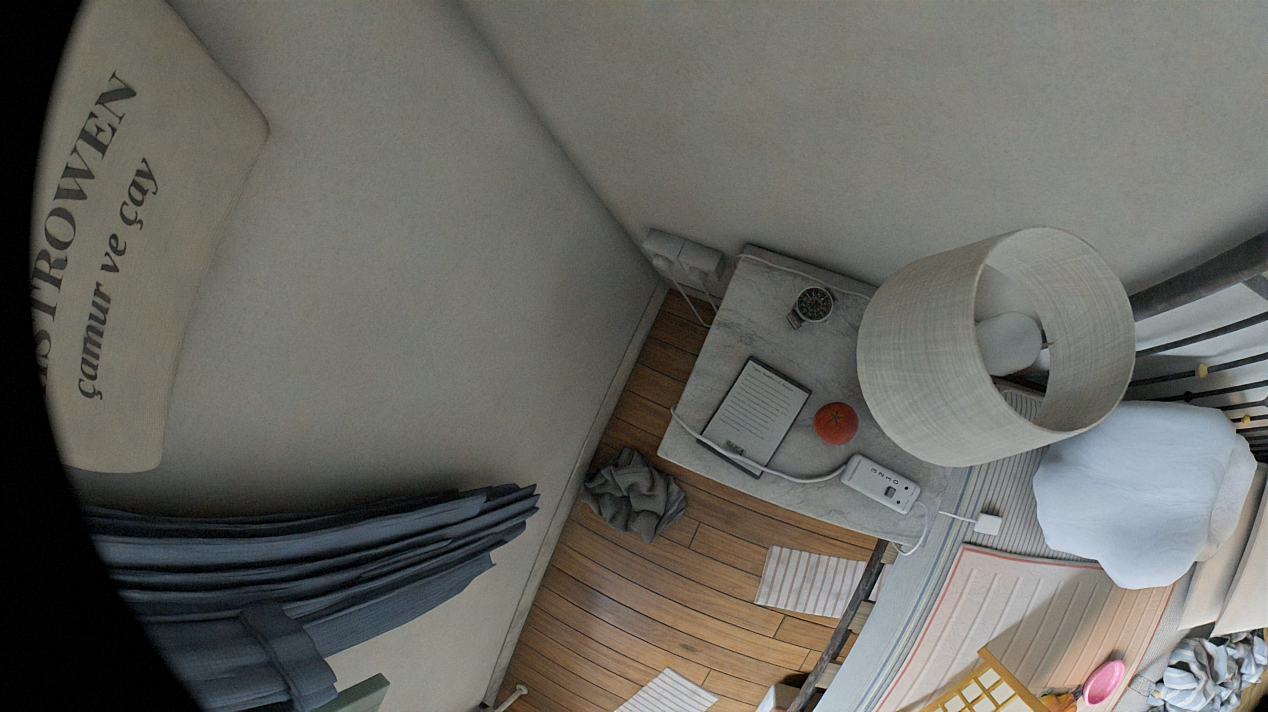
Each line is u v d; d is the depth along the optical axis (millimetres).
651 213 730
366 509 337
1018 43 184
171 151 91
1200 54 111
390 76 295
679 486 1095
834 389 570
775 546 1001
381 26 261
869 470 500
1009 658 406
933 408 263
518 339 651
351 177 293
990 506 540
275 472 233
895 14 209
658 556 1016
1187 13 100
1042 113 218
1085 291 262
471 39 368
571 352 849
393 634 390
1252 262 151
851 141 341
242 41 141
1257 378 283
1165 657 275
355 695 169
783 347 602
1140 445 343
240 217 188
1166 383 463
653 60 337
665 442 564
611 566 1009
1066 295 294
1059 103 204
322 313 292
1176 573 219
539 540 932
